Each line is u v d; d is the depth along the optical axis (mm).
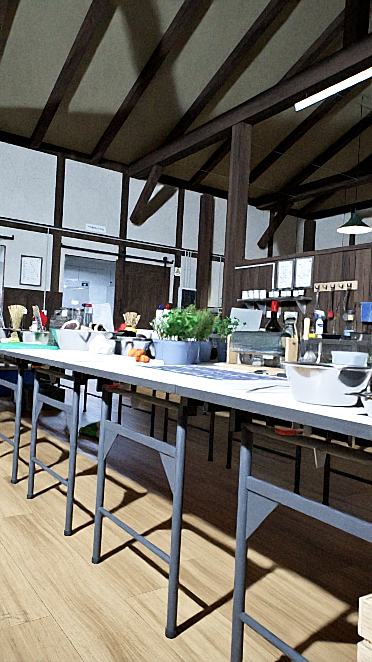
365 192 9893
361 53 4710
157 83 7035
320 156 9162
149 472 3131
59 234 7864
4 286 7420
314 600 1704
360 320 4620
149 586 1732
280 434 1126
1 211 7373
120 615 1549
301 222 10884
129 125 7676
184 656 1373
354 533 962
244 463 1219
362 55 4700
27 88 6754
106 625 1494
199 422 5034
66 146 7865
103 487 1886
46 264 7743
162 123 7755
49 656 1346
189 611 1591
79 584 1722
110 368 1706
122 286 8457
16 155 7477
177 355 1979
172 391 1287
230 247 6166
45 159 7719
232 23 6379
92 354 2216
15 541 2037
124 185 8476
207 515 2438
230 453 3323
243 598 1218
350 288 4703
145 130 7831
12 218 7462
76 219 8018
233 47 6708
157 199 8847
